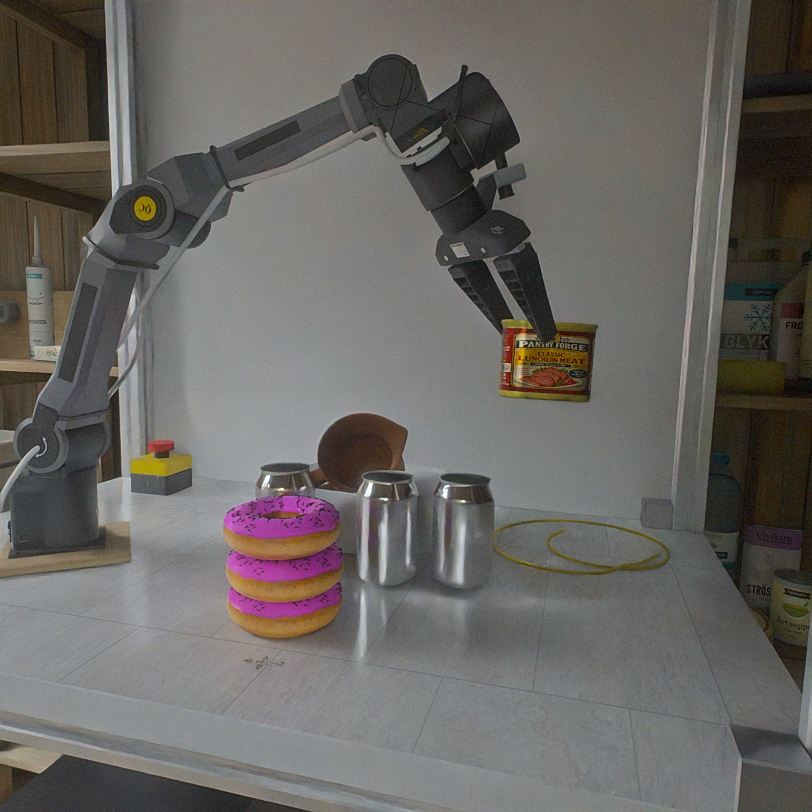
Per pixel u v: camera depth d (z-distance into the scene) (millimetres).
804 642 1156
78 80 1620
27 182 1469
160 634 552
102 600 617
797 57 1265
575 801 380
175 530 832
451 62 927
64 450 689
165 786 820
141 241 669
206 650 527
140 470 1003
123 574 682
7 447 1560
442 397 988
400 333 994
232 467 1101
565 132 897
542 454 958
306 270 1023
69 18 1529
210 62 1024
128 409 1101
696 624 598
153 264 726
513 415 963
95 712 469
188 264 1077
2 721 515
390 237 980
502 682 490
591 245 905
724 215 821
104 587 647
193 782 465
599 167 891
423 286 976
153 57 1050
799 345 1078
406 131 598
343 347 1022
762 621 1138
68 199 1585
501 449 974
